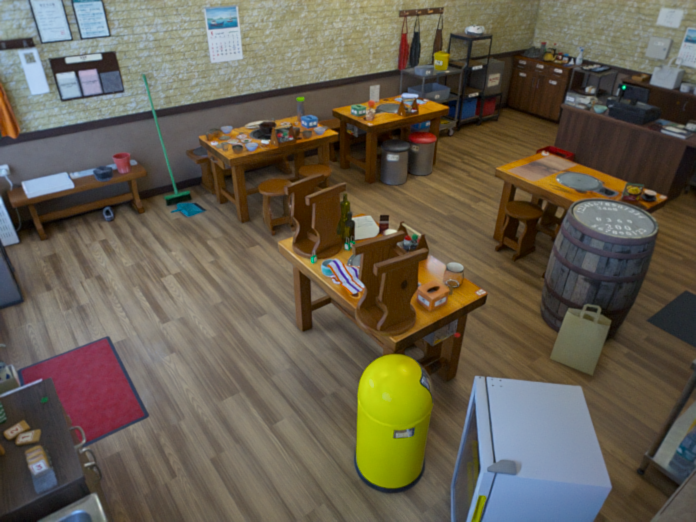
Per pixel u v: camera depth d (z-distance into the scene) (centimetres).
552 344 360.6
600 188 411.3
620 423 303.0
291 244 330.1
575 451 186.3
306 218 323.1
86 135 476.1
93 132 478.6
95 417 298.9
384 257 259.6
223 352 347.8
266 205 473.3
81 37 434.8
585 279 334.3
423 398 232.8
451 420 303.2
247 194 517.1
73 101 456.0
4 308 381.9
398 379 231.3
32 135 446.9
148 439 287.6
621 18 688.8
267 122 504.9
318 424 299.0
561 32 764.9
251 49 534.6
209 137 482.7
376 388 232.5
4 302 381.1
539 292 412.3
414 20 646.8
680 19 631.9
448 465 277.6
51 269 426.4
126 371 330.7
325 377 330.4
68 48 434.4
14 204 435.2
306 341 358.6
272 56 552.6
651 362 346.9
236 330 366.9
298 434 292.8
